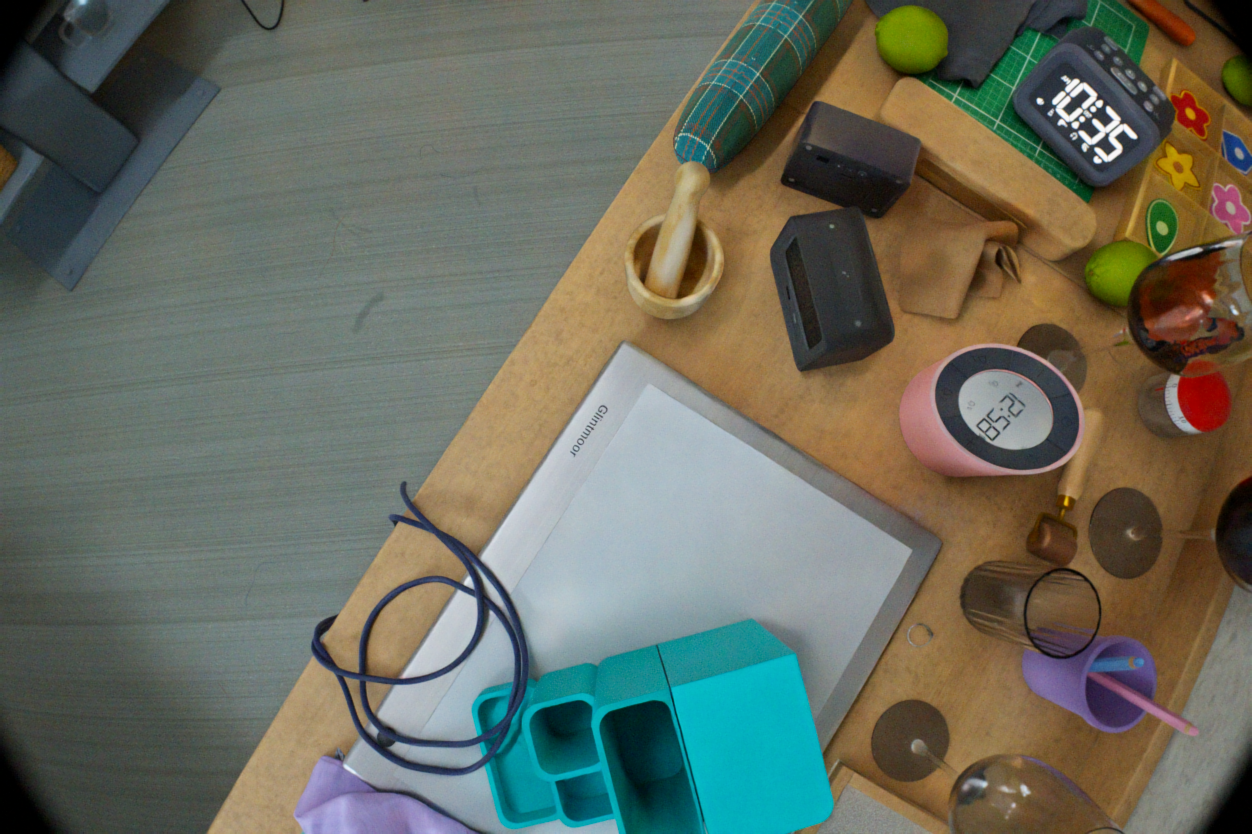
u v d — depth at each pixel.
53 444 1.360
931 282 0.529
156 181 1.467
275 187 1.469
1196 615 0.468
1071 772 0.492
